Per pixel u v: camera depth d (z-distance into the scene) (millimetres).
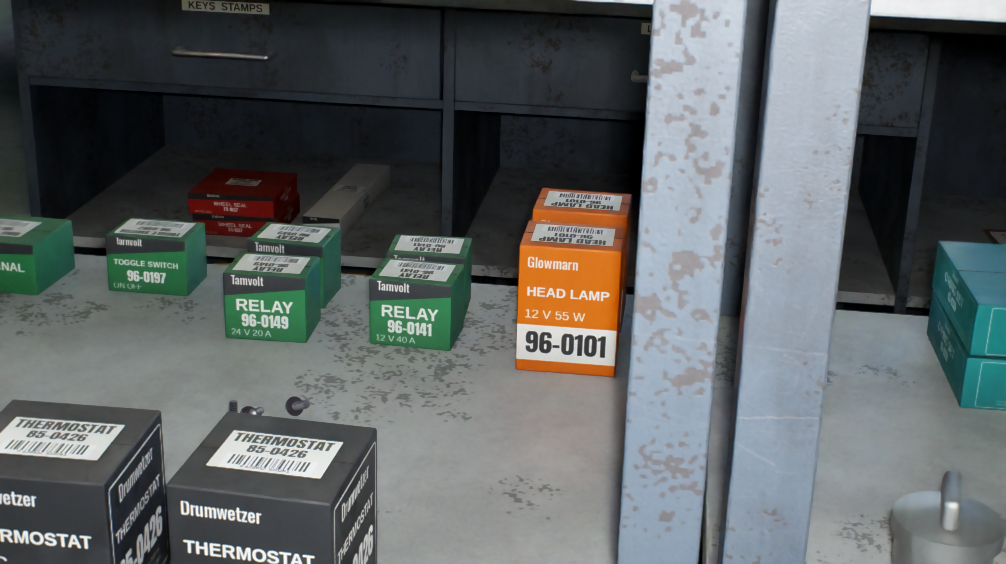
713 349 586
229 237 2573
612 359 1052
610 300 1036
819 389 586
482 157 2772
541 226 1070
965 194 2947
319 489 695
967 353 1017
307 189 2862
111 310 1153
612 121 2992
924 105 2272
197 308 1163
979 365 1011
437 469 916
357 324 1140
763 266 571
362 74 2360
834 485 910
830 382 1060
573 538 840
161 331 1115
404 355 1085
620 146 3009
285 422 762
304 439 743
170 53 2391
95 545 707
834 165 553
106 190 2818
